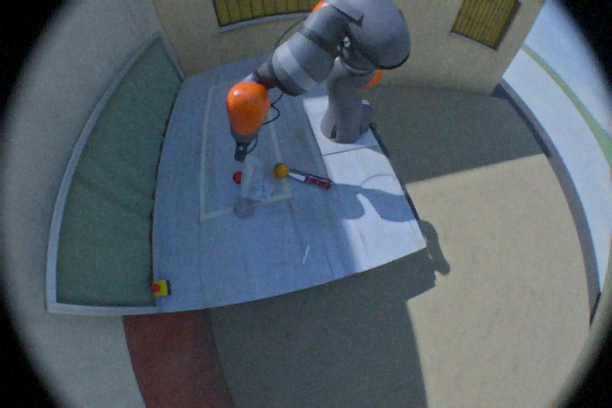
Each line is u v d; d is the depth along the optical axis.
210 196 0.864
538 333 1.043
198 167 0.930
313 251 0.770
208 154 0.961
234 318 1.376
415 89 2.507
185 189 0.881
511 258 1.489
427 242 1.608
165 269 0.726
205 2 0.978
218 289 0.705
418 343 1.268
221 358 1.231
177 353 0.814
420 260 1.548
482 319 1.279
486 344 1.164
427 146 2.039
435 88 2.578
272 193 0.867
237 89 0.412
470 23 1.414
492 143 2.150
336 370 1.218
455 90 2.632
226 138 1.001
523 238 1.568
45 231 0.245
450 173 1.900
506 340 1.130
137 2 0.539
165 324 0.833
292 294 1.463
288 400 1.105
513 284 1.370
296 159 0.936
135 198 0.716
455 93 2.587
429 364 1.177
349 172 0.908
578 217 1.830
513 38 1.299
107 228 0.503
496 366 1.028
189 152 0.973
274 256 0.762
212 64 1.636
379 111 2.243
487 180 1.881
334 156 0.943
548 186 1.896
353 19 0.263
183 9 0.945
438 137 2.108
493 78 2.273
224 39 1.420
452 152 2.023
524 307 1.237
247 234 0.795
